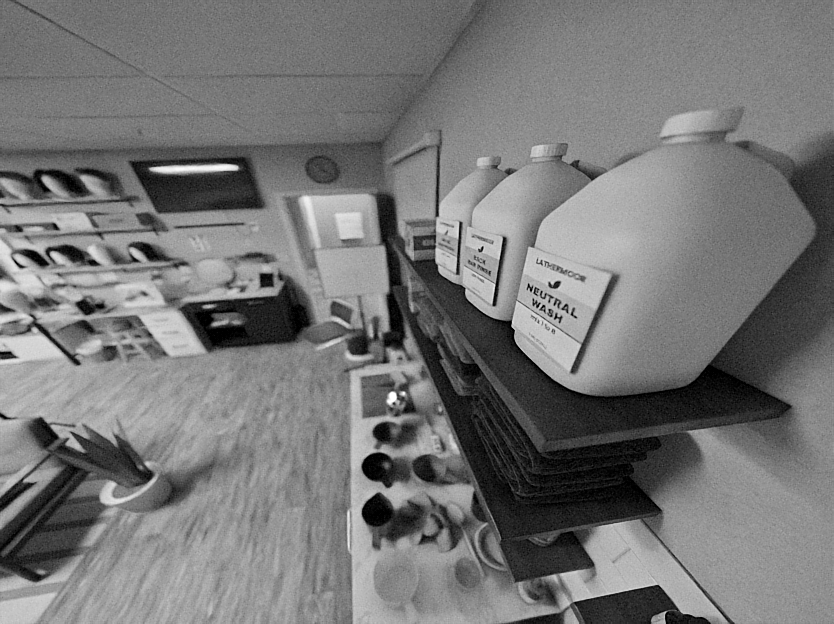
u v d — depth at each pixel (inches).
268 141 96.07
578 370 10.61
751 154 7.70
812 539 10.40
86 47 30.50
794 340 10.09
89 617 50.18
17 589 54.09
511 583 30.07
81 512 66.85
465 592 29.56
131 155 99.65
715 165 7.33
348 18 27.34
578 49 16.99
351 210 171.23
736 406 10.38
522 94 22.71
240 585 53.40
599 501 16.65
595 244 8.66
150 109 53.59
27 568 53.78
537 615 27.81
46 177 93.09
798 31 8.99
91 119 58.65
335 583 53.11
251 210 115.16
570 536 24.43
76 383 113.78
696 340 9.39
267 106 54.99
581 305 9.55
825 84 8.64
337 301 118.21
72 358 123.18
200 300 115.57
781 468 10.94
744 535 12.46
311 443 82.42
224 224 116.68
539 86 20.69
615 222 8.20
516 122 24.03
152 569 56.24
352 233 173.79
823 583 10.30
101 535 62.27
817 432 9.88
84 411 98.66
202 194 107.20
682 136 8.02
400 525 35.61
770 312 10.58
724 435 12.63
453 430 22.09
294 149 105.00
